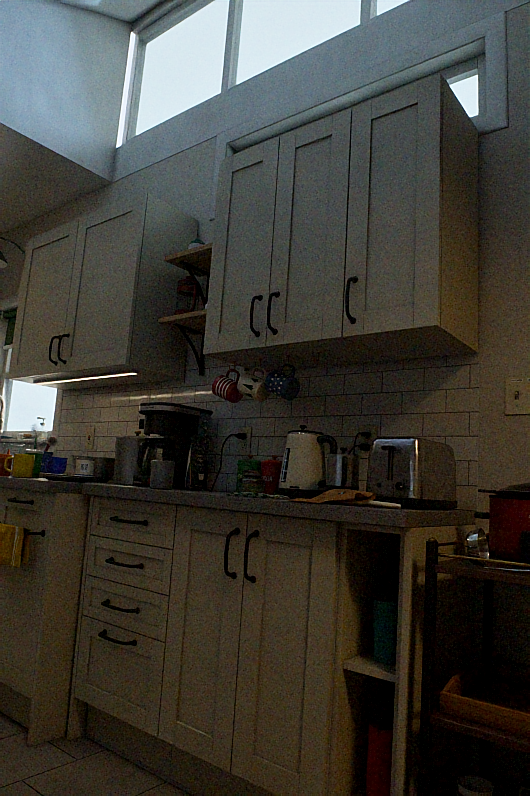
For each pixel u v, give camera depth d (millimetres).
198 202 2749
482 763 1534
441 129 1622
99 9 3171
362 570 1530
